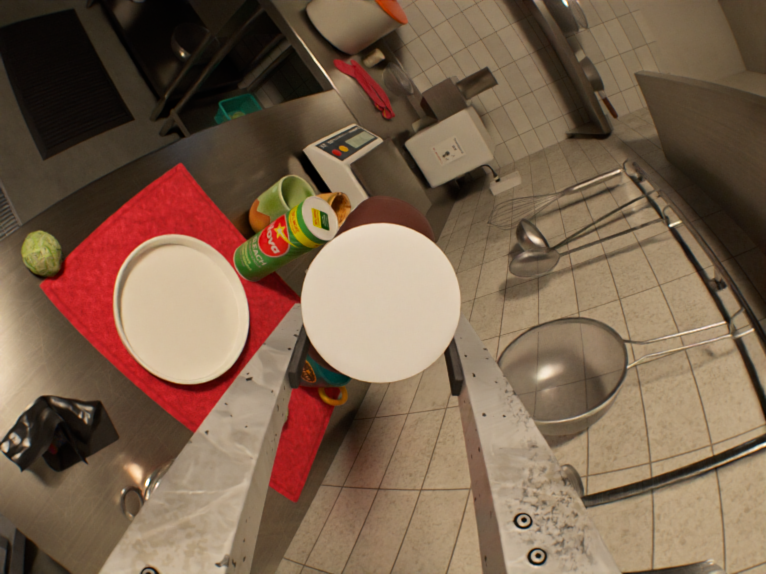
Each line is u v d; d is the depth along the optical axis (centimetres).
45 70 88.8
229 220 58.9
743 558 12.5
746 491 17.2
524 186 118.7
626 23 96.6
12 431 21.8
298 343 10.0
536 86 129.4
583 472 33.2
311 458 56.5
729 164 36.7
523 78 129.5
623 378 31.5
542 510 5.4
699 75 93.0
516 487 5.9
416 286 9.1
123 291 39.9
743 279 34.3
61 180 96.9
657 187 59.1
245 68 160.0
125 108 123.8
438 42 132.5
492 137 149.8
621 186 78.0
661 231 55.5
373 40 111.1
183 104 125.3
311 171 80.7
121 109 122.4
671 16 84.4
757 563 10.9
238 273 57.0
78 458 28.9
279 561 44.2
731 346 29.9
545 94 130.0
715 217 46.9
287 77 163.1
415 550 36.9
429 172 126.8
